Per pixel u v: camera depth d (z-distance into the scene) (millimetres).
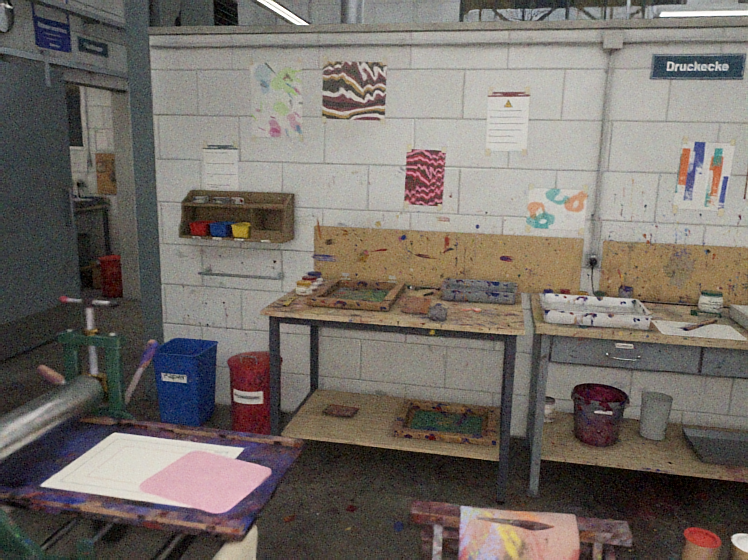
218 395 3887
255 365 3427
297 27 3338
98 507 1267
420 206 3404
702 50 2987
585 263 3266
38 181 4830
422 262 3458
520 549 1359
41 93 4803
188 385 3508
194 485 1372
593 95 3122
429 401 3417
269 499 1347
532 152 3233
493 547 1361
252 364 3435
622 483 3091
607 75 3079
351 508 2821
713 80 3003
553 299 3080
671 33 2999
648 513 2836
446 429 3158
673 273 3206
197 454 1510
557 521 1369
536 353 3353
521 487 3032
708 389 3289
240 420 3484
